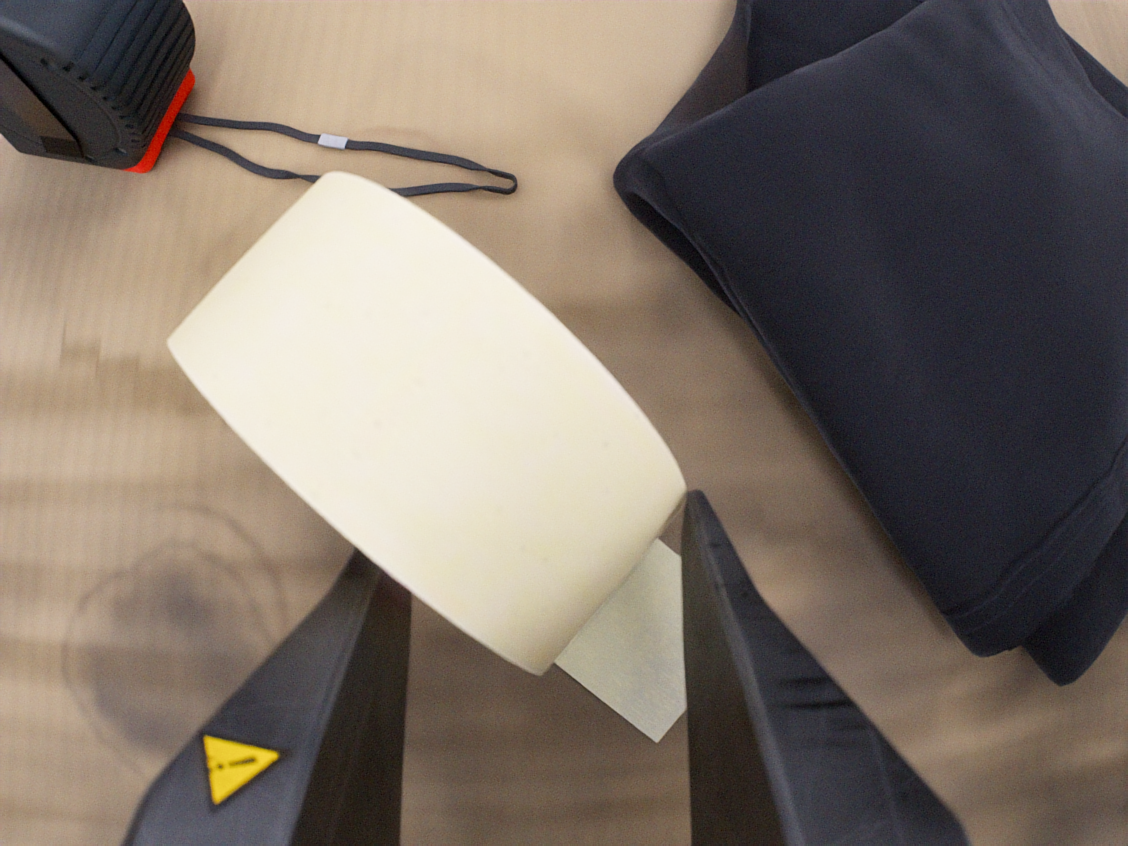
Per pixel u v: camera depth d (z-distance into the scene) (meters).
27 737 0.167
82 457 0.185
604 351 0.200
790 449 0.199
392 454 0.098
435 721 0.179
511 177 0.206
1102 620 0.177
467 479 0.101
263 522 0.186
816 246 0.170
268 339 0.102
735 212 0.166
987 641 0.170
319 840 0.080
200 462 0.187
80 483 0.184
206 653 0.177
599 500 0.112
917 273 0.180
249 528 0.185
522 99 0.215
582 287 0.204
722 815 0.099
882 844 0.069
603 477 0.111
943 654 0.190
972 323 0.178
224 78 0.211
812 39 0.222
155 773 0.169
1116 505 0.175
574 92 0.216
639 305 0.204
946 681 0.188
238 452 0.189
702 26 0.225
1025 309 0.177
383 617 0.113
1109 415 0.174
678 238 0.198
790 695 0.090
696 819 0.116
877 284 0.177
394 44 0.216
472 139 0.211
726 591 0.107
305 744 0.082
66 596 0.177
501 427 0.102
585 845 0.174
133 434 0.187
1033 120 0.188
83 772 0.167
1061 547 0.170
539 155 0.211
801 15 0.224
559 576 0.113
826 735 0.084
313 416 0.098
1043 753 0.185
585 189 0.210
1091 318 0.177
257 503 0.187
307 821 0.077
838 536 0.195
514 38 0.219
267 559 0.184
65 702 0.171
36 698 0.170
